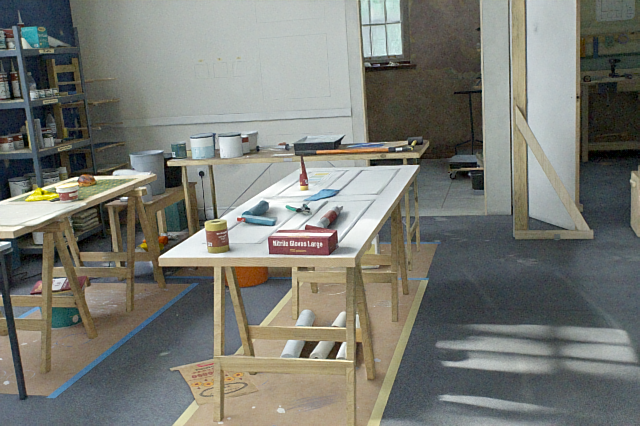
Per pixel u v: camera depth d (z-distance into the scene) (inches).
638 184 209.03
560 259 196.25
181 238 223.06
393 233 161.90
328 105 254.62
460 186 301.10
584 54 346.98
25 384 142.91
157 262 193.52
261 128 262.37
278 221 129.33
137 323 171.58
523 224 218.29
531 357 138.40
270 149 206.43
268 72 257.10
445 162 362.23
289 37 252.52
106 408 130.54
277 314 170.68
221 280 123.94
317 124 257.10
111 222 202.86
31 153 222.28
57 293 168.57
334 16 247.23
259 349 151.33
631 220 222.58
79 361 152.05
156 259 193.01
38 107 250.52
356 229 119.66
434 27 361.80
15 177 233.86
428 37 363.56
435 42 363.30
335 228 121.34
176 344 157.35
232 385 135.32
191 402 130.40
